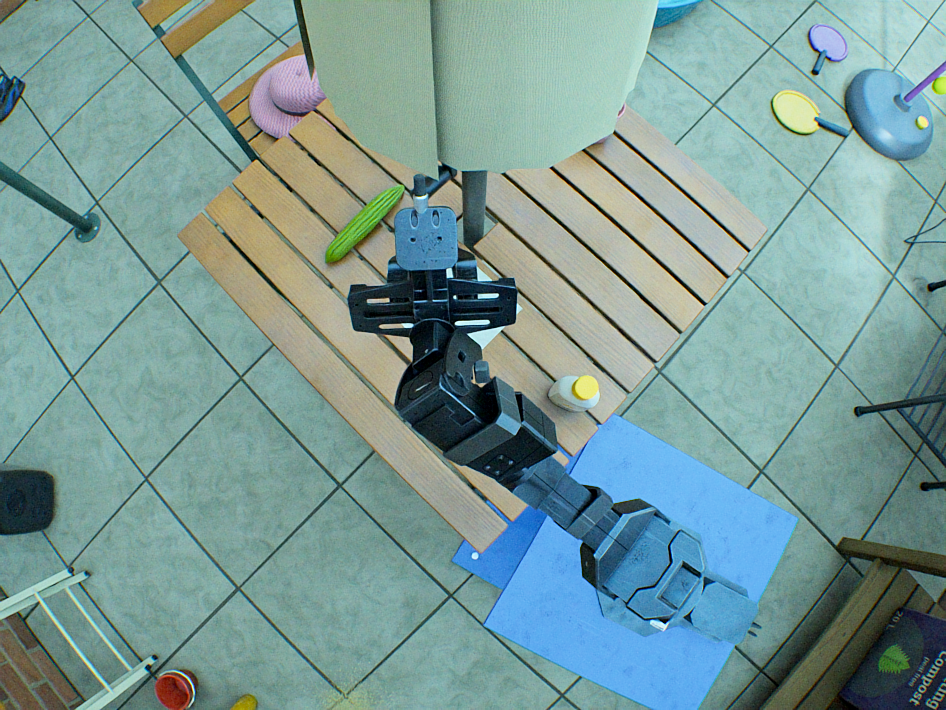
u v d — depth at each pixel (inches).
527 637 34.52
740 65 74.07
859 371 65.17
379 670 58.49
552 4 11.76
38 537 60.72
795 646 58.49
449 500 34.59
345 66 14.96
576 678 58.34
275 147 39.36
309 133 39.57
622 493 36.36
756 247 68.36
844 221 69.26
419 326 18.14
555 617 34.77
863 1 77.87
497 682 58.28
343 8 12.67
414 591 60.37
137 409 64.19
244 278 37.39
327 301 37.06
